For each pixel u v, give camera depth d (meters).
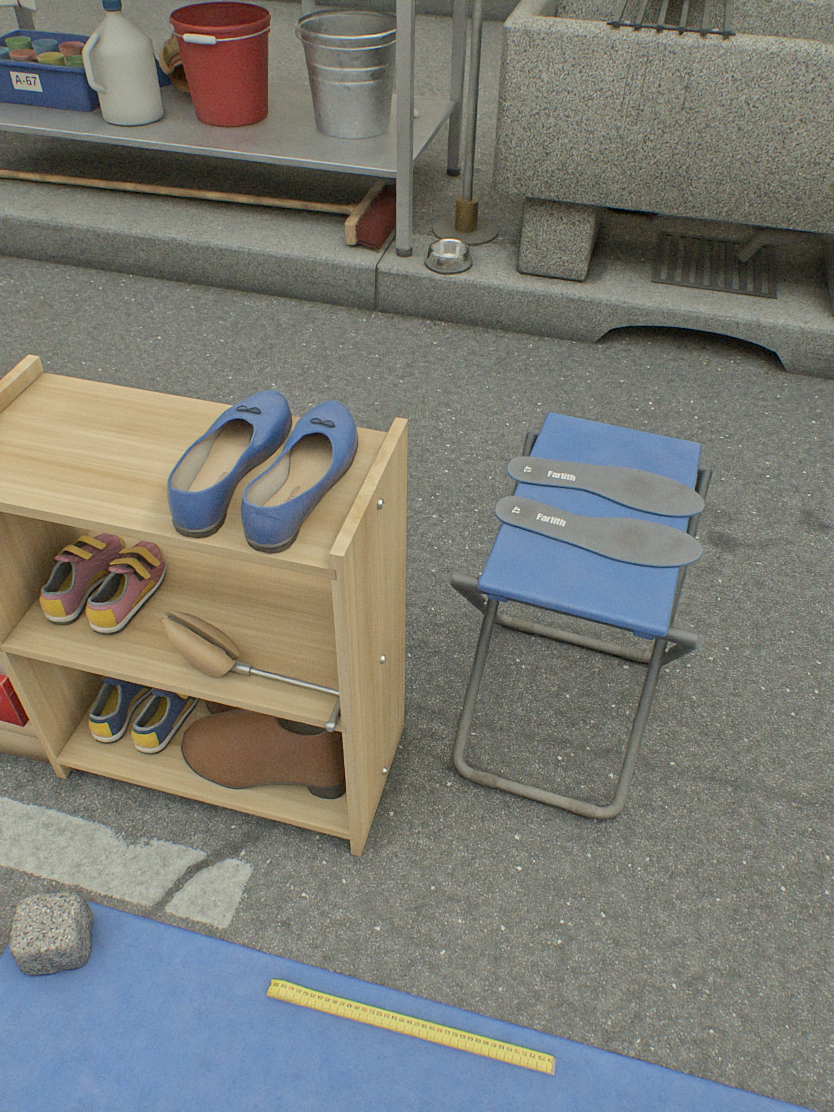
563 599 1.051
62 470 0.998
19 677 1.216
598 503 1.177
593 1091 1.089
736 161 1.995
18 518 1.146
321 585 1.250
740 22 2.201
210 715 1.327
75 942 1.136
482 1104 1.077
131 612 1.190
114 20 2.345
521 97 2.021
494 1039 1.129
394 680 1.297
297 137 2.442
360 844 1.286
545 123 2.046
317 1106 1.072
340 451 0.980
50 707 1.307
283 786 1.325
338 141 2.426
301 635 1.183
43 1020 1.136
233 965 1.189
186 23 2.450
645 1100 1.083
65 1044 1.117
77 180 2.691
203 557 1.286
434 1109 1.072
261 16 2.452
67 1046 1.115
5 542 1.129
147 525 0.935
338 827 1.279
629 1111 1.074
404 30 2.038
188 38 2.304
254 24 2.325
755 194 2.032
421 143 2.425
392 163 2.319
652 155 2.032
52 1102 1.071
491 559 1.097
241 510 0.888
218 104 2.441
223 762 1.283
